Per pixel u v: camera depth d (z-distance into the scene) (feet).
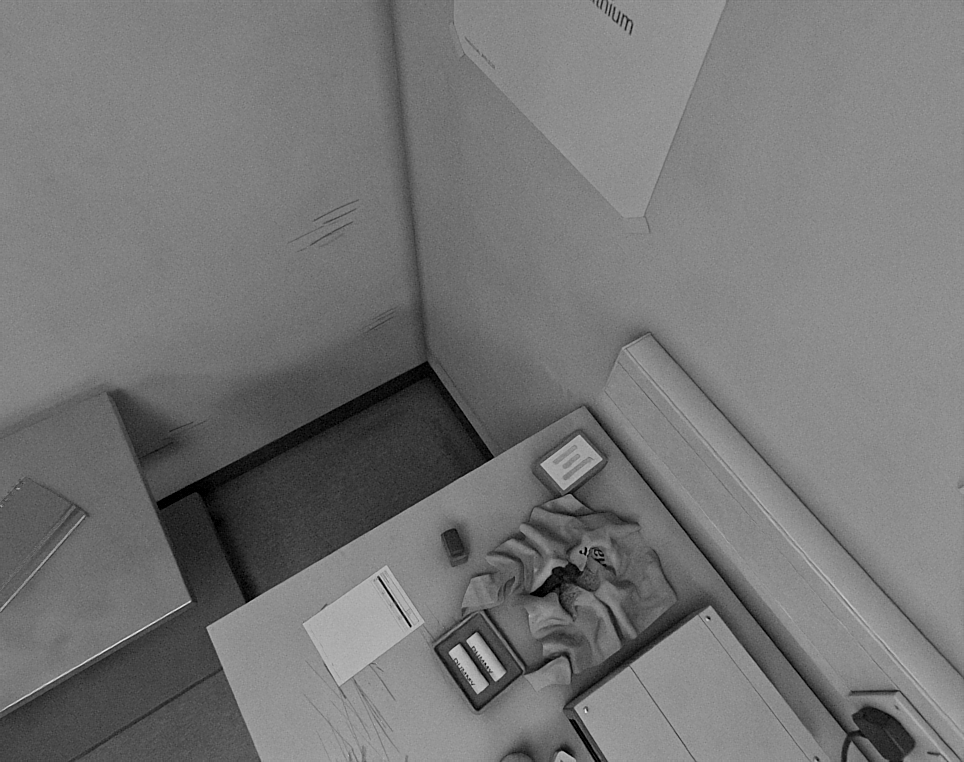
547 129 2.613
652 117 2.051
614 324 2.927
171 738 5.325
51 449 4.000
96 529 3.764
